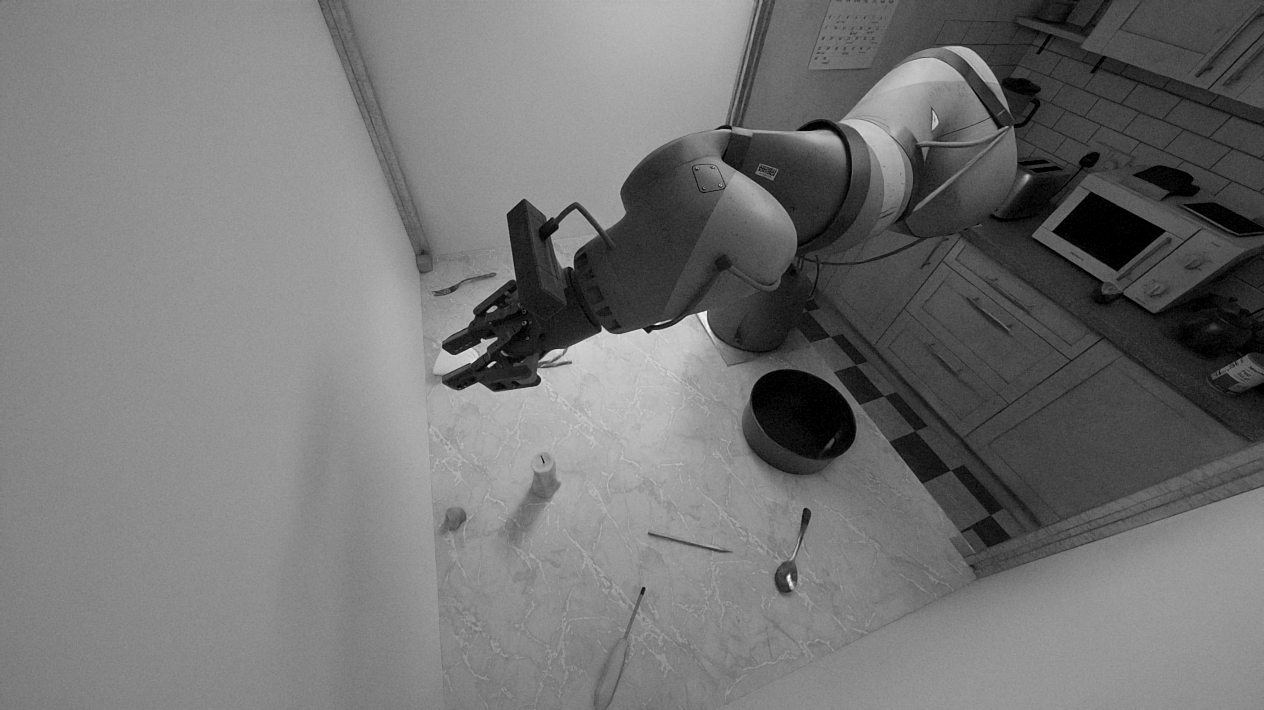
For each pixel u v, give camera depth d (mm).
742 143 394
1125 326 1335
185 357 283
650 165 360
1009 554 766
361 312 660
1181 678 176
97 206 241
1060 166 1650
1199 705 153
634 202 379
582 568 777
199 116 354
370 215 840
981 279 1691
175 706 221
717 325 1170
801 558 823
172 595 235
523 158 1182
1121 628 258
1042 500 1677
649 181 363
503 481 870
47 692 169
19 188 200
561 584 758
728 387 1078
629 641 711
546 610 730
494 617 716
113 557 207
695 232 347
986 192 497
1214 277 1288
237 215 380
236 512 298
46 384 194
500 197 1245
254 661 284
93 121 250
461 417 957
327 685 359
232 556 285
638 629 723
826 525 869
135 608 212
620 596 753
